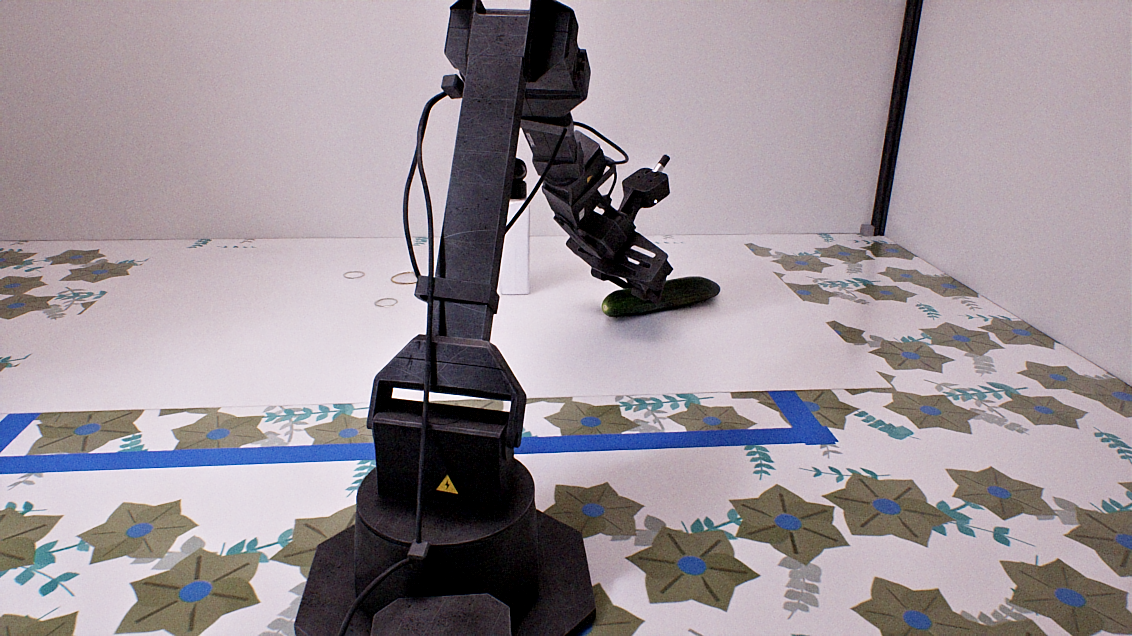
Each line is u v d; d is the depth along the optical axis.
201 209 1.374
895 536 0.662
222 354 0.957
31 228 1.356
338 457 0.755
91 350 0.960
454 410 0.553
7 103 1.283
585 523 0.670
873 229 1.494
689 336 1.037
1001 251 1.161
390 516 0.537
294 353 0.964
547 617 0.555
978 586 0.608
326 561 0.604
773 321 1.091
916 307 1.156
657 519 0.677
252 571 0.606
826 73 1.400
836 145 1.449
